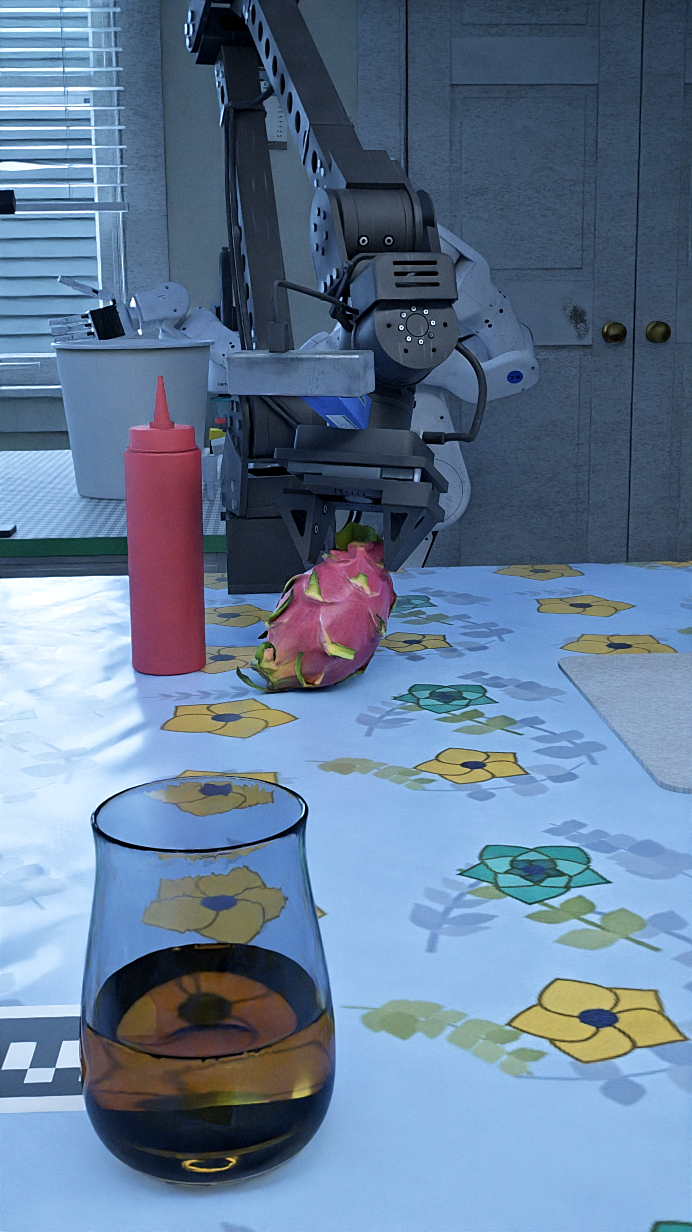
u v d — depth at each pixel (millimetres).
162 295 3119
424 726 906
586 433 3803
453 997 562
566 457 3807
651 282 3717
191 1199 440
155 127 3548
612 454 3808
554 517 3840
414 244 1003
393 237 998
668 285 3721
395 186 1012
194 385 2669
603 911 637
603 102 3614
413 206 999
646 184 3663
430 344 937
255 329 1277
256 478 1284
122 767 836
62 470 3115
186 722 921
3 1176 452
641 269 3708
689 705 930
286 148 3593
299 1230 425
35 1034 538
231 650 1101
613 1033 533
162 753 860
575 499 3833
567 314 3722
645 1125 475
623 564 1414
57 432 3714
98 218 3632
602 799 774
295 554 1297
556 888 662
